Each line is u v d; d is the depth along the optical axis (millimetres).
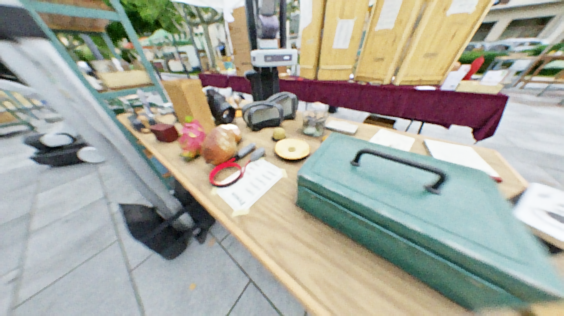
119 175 1434
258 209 266
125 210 613
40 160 1490
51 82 384
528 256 122
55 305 675
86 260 827
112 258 830
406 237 157
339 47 1389
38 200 1201
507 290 122
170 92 466
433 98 1045
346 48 1384
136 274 765
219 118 555
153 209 705
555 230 159
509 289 121
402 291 169
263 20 718
